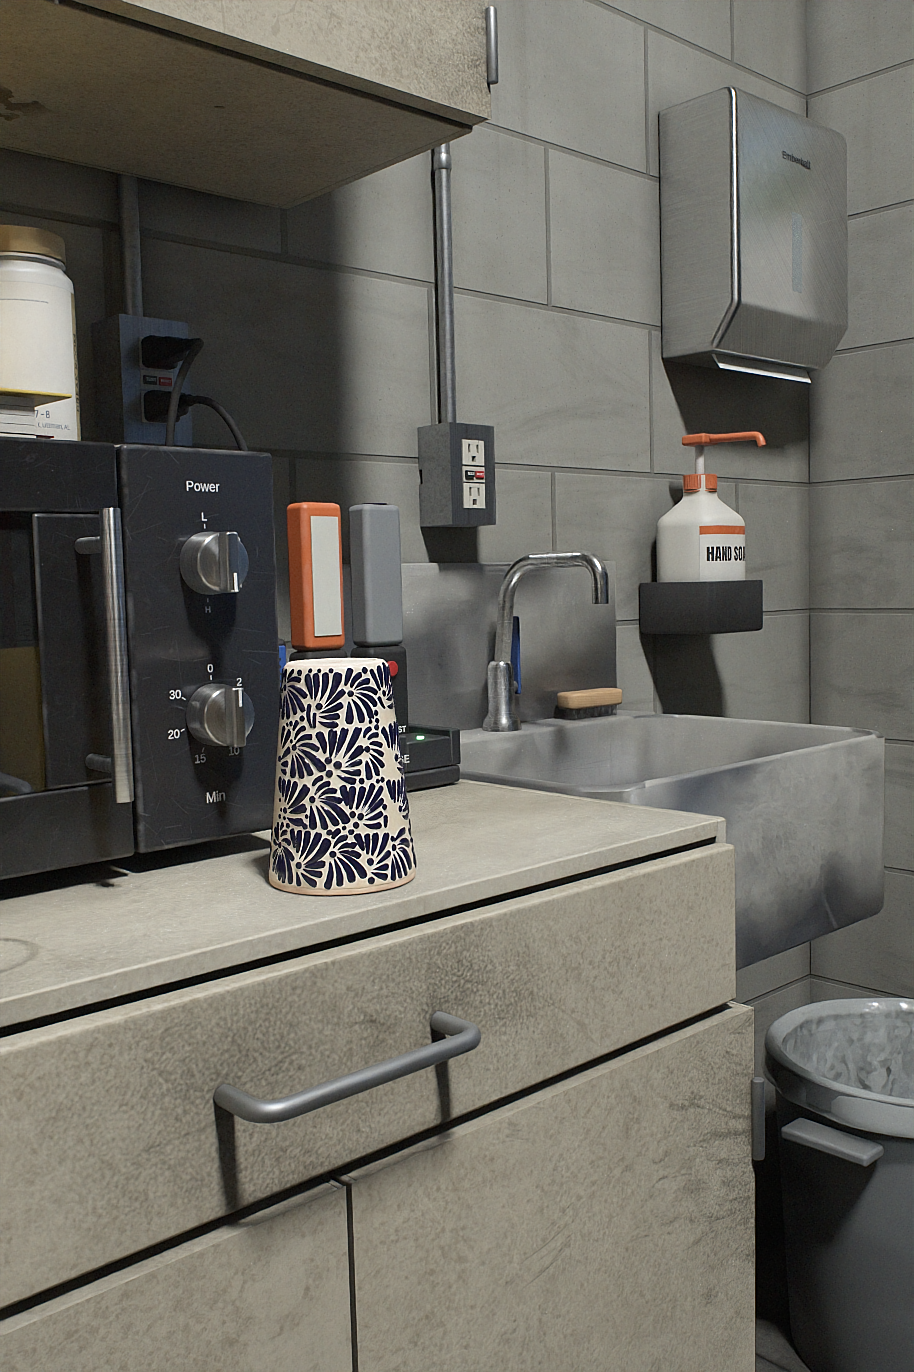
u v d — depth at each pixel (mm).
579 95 1584
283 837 720
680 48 1720
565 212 1575
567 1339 773
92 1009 868
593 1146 782
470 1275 712
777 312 1681
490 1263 723
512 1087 738
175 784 780
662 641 1746
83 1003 567
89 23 824
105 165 1103
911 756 1890
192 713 776
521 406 1535
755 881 1184
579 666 1610
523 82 1514
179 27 843
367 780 711
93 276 1146
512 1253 735
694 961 857
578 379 1604
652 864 830
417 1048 684
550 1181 755
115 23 825
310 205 1308
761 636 1913
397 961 672
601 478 1643
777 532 1931
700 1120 859
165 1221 580
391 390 1393
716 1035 868
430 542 1442
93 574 737
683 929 847
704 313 1653
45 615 717
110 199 1154
